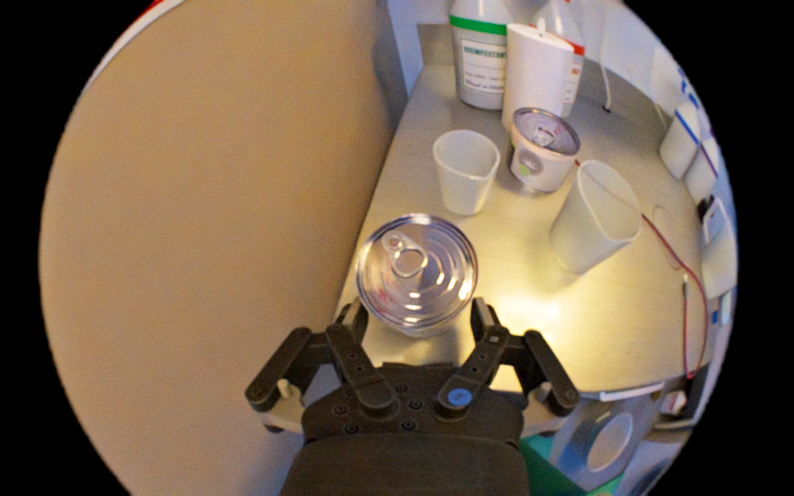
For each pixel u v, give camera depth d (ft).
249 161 0.484
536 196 0.742
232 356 0.511
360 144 1.022
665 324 0.435
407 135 0.936
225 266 0.479
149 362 0.259
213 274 0.445
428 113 0.975
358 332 0.482
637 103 0.629
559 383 0.253
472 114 0.936
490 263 0.694
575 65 0.544
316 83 0.616
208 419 0.393
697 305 0.346
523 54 0.491
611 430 1.827
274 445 0.666
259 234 0.577
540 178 0.677
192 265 0.384
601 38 0.400
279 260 0.674
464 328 0.644
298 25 0.417
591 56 0.619
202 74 0.257
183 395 0.334
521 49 0.478
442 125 0.931
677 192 0.571
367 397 0.255
